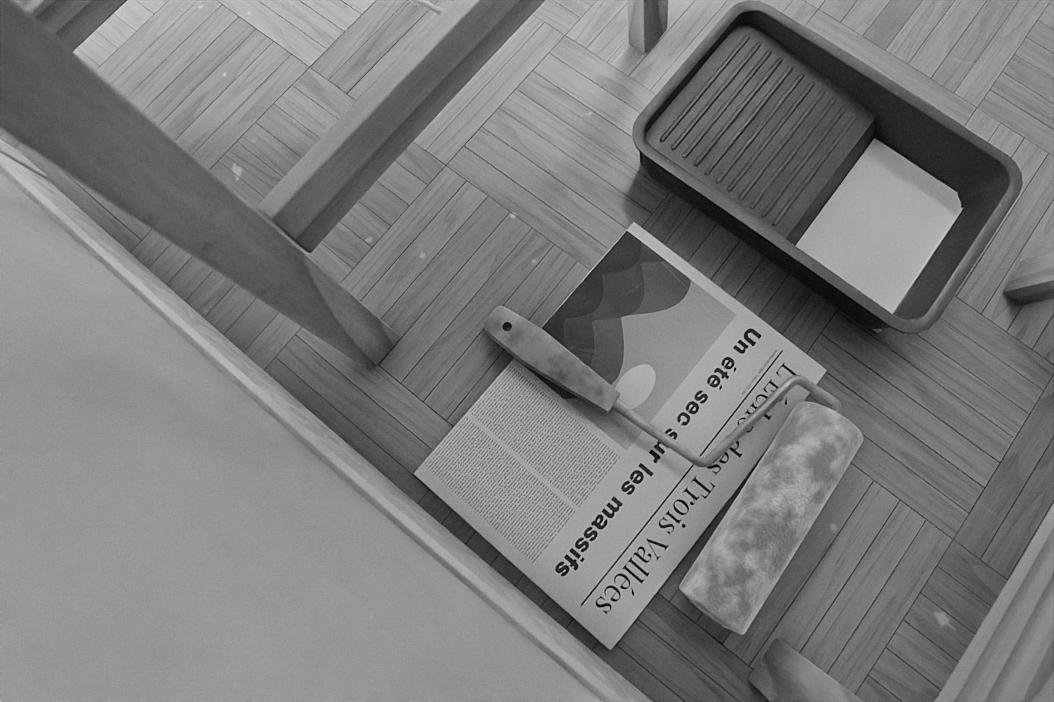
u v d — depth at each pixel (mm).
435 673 244
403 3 584
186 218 289
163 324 430
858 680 443
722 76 510
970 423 482
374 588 280
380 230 532
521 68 564
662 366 490
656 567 457
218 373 422
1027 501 467
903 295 498
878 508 470
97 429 219
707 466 452
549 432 481
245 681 156
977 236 459
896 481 474
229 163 550
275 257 349
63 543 152
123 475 204
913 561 460
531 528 466
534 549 462
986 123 540
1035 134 536
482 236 528
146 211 271
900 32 563
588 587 455
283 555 241
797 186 496
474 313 513
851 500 471
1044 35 559
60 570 143
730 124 501
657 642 453
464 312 513
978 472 473
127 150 249
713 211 504
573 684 369
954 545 462
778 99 509
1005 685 287
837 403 456
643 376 489
